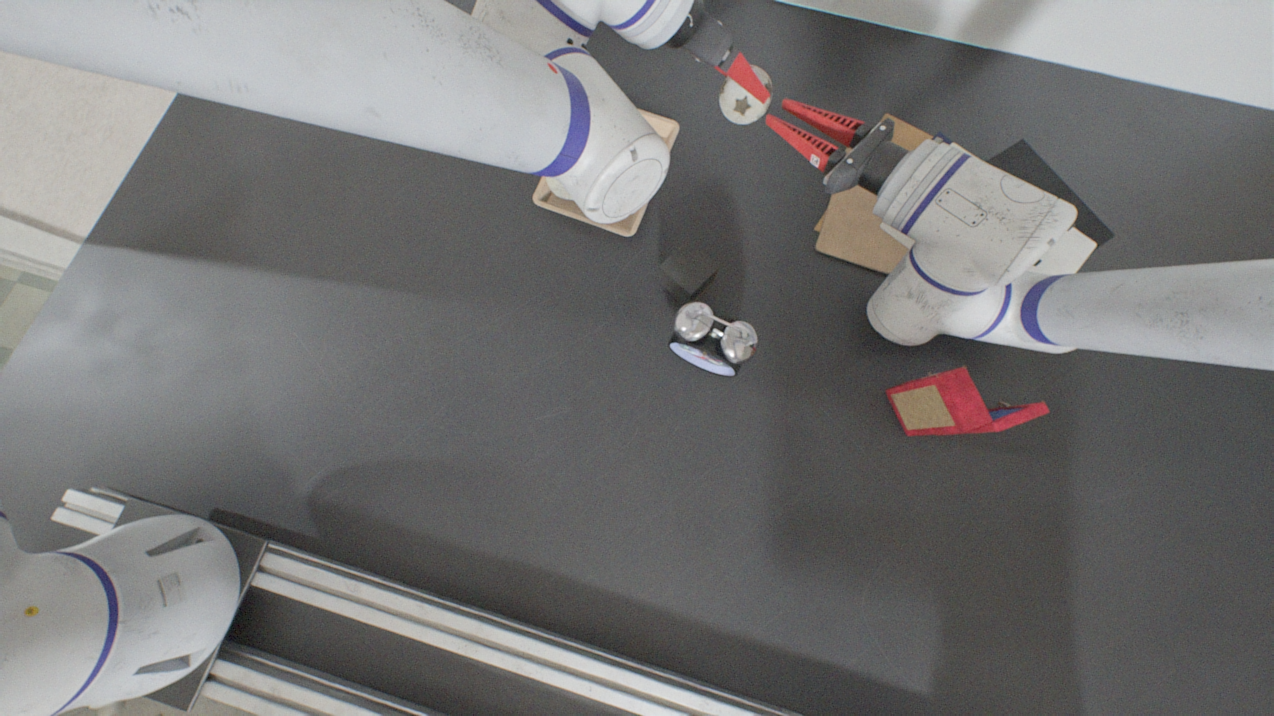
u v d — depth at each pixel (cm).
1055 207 43.9
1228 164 73.9
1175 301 37.4
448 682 57.0
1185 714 56.4
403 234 70.9
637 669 54.9
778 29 80.0
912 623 58.6
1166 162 74.0
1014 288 54.6
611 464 63.0
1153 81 77.0
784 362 66.3
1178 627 58.6
